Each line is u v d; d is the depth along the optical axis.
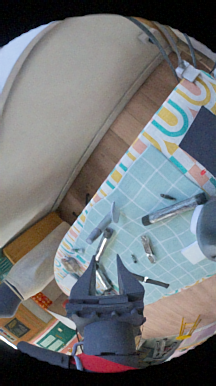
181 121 0.252
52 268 1.033
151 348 3.353
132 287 0.164
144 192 0.343
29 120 0.544
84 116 0.863
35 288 0.902
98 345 0.103
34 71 0.355
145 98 1.038
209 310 1.512
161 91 0.959
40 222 1.678
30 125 0.573
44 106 0.548
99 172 1.477
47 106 0.563
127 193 0.362
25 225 1.451
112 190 0.379
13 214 1.049
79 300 0.150
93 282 0.194
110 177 0.370
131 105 1.109
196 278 0.361
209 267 0.330
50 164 1.001
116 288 0.537
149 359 2.725
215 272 0.327
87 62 0.486
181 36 0.257
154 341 2.817
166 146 0.286
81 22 0.224
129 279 0.177
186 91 0.221
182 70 0.193
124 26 0.331
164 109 0.258
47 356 0.067
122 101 1.027
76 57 0.421
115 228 0.418
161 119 0.269
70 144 1.013
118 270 0.206
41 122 0.617
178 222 0.331
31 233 1.546
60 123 0.739
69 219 1.920
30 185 0.977
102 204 0.404
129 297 0.158
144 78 0.929
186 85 0.215
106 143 1.334
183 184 0.296
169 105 0.250
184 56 0.706
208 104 0.211
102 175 1.476
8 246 1.322
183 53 0.691
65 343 3.819
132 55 0.610
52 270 1.026
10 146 0.563
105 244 0.430
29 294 0.875
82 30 0.283
